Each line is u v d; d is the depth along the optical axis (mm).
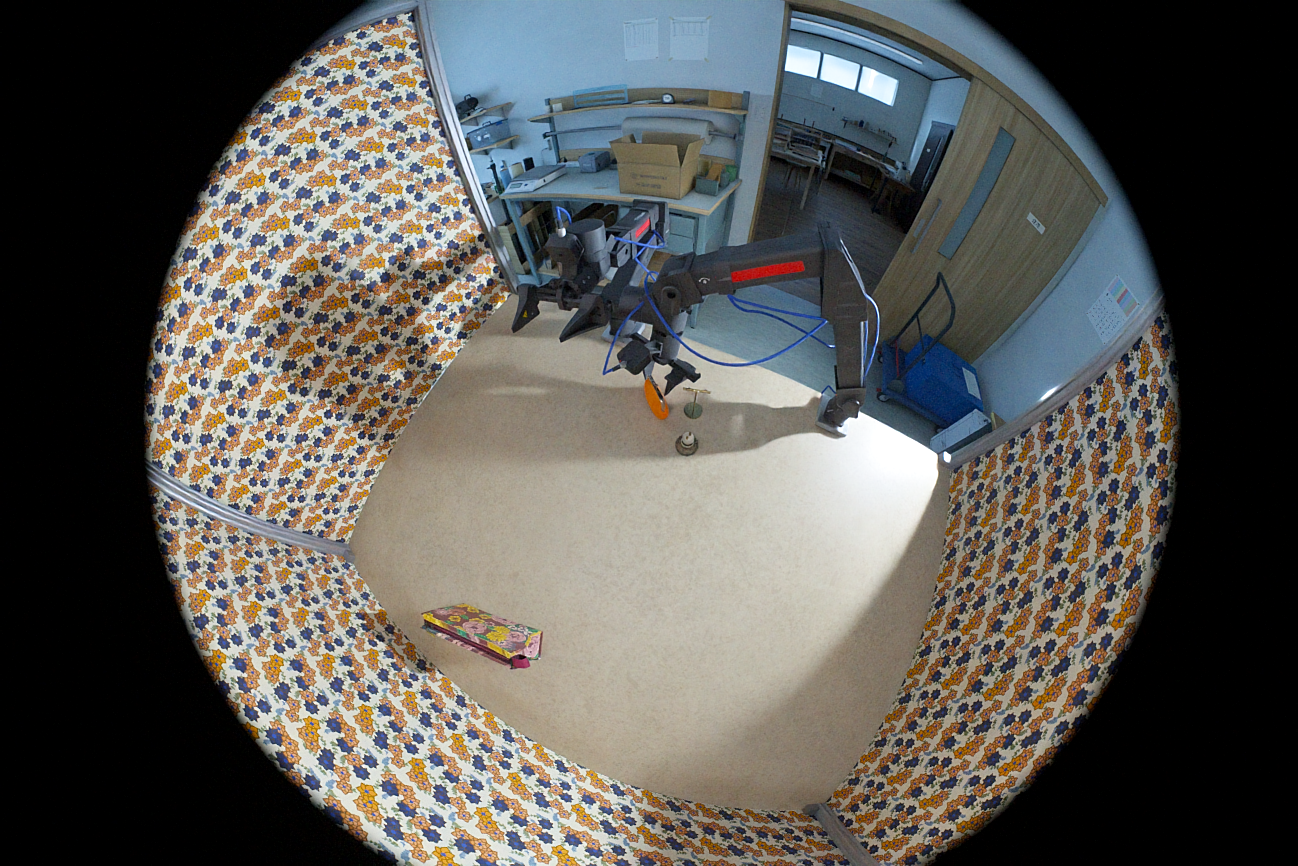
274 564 179
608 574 504
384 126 184
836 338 403
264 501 211
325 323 316
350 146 150
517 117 1216
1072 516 130
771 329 1863
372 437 534
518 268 2115
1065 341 478
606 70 844
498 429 634
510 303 824
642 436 624
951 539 463
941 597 402
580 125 1254
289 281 191
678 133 979
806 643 430
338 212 225
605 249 440
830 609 456
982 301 985
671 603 480
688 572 505
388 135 209
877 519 530
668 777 297
